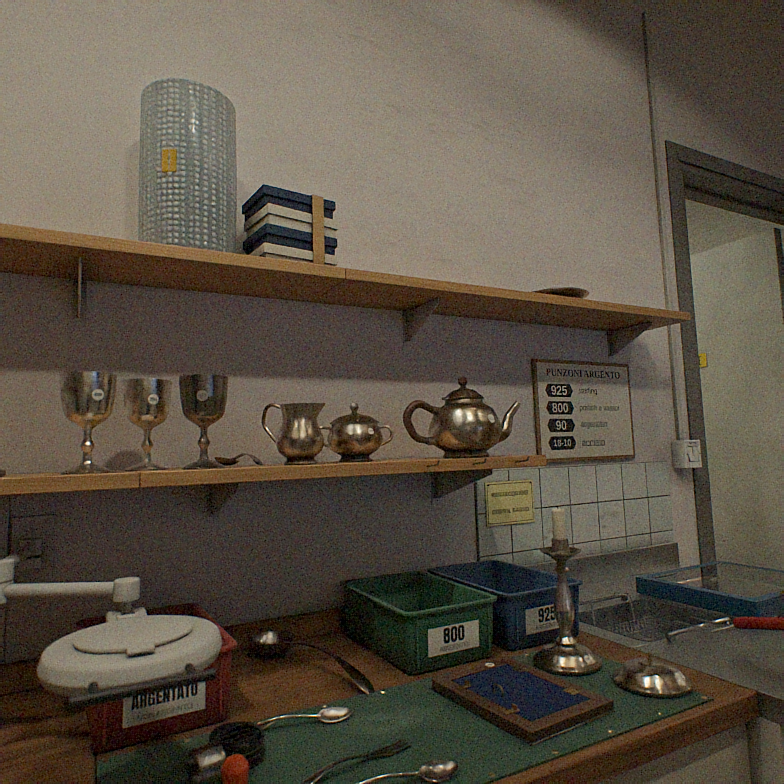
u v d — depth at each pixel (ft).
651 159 6.021
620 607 4.249
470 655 3.187
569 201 5.383
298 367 3.967
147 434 3.018
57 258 3.008
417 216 4.562
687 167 6.300
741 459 8.365
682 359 5.917
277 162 4.052
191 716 2.502
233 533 3.649
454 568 4.206
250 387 3.797
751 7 7.285
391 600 3.936
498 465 3.608
